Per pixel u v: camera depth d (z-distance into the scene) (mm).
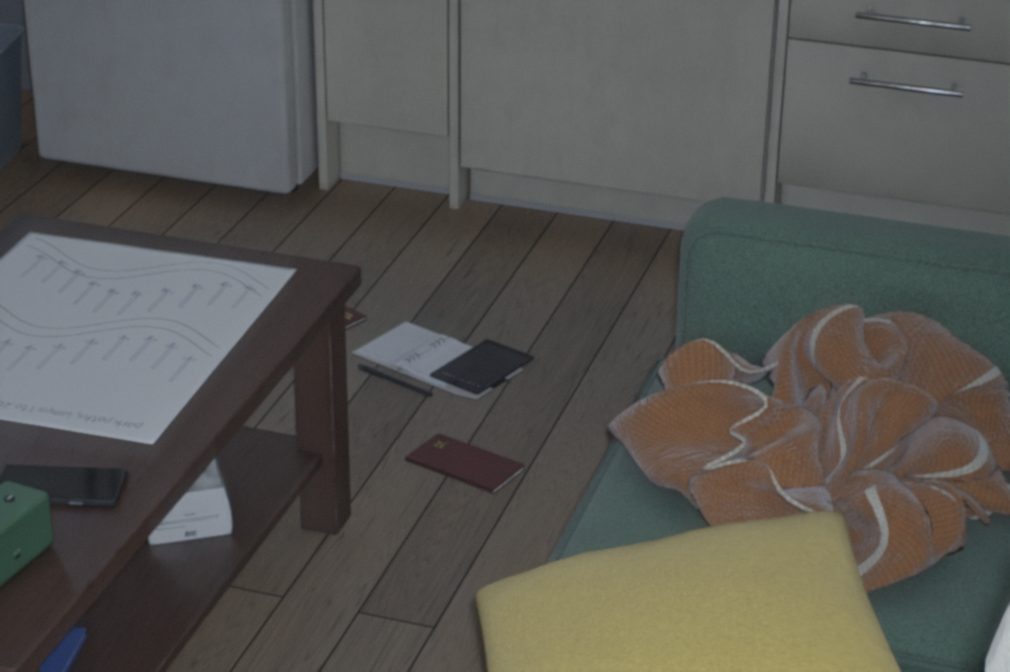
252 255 3094
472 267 4003
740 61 3889
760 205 2835
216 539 2949
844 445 2489
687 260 2834
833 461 2473
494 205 4245
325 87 4197
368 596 3074
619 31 3935
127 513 2496
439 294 3905
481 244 4089
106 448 2623
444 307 3861
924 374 2600
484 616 2065
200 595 2833
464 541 3201
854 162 3921
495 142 4121
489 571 3132
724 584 1935
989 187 3862
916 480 2491
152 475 2570
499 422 3507
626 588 1970
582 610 1960
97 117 4234
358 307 3857
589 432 3482
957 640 2285
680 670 1841
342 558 3158
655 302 3886
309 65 4176
